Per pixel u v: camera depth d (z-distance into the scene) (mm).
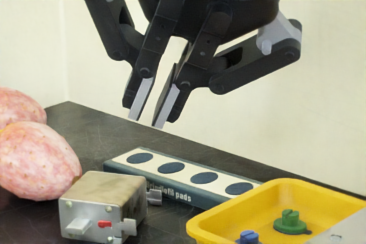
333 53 661
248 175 717
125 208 612
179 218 649
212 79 523
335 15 650
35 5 848
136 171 699
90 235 617
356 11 636
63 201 615
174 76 536
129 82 539
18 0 833
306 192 636
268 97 717
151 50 507
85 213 612
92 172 655
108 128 824
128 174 702
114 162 717
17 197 688
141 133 810
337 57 659
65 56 886
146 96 540
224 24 483
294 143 710
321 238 357
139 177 644
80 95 886
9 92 758
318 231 614
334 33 655
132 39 522
